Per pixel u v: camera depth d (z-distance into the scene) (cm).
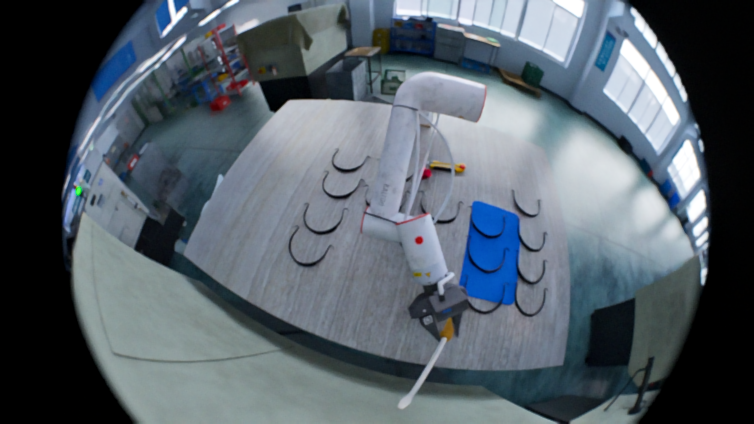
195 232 65.0
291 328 107.7
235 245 63.0
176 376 10.5
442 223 67.2
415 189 50.0
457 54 325.5
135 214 81.2
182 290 44.6
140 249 89.9
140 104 306.1
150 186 138.6
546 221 68.0
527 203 72.1
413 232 39.7
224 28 165.0
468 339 49.5
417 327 52.0
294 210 70.1
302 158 82.8
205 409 9.2
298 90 207.4
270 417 16.3
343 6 166.1
